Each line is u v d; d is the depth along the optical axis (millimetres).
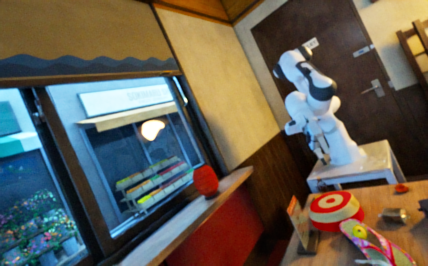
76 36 886
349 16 1596
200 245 930
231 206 1158
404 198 748
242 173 1177
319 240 731
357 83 1669
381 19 1494
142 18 1218
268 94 2128
